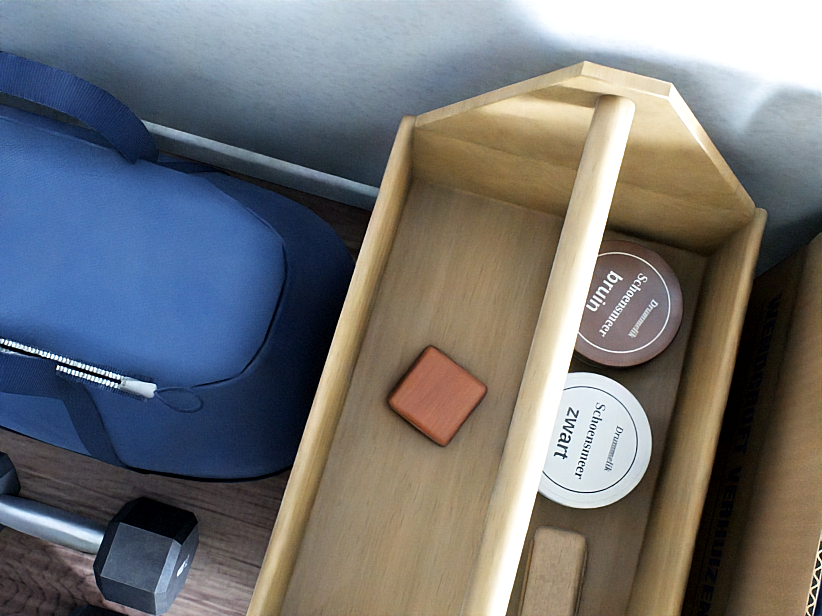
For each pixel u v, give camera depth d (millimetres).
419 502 582
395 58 583
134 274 622
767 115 515
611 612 567
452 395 578
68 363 611
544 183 574
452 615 567
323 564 574
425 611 568
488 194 619
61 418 683
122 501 815
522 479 405
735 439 591
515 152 541
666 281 583
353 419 593
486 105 494
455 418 575
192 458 707
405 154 547
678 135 465
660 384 597
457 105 516
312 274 669
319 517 580
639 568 566
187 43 655
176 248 626
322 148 775
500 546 399
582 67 437
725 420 624
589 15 475
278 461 748
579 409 566
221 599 797
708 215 550
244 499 815
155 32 653
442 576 572
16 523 766
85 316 616
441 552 575
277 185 878
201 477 798
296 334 657
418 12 522
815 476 437
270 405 671
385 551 575
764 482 517
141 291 619
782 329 568
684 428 555
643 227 597
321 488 584
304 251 675
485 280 612
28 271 622
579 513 580
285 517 500
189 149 858
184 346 612
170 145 863
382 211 537
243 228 631
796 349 529
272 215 697
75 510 814
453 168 592
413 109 647
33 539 809
